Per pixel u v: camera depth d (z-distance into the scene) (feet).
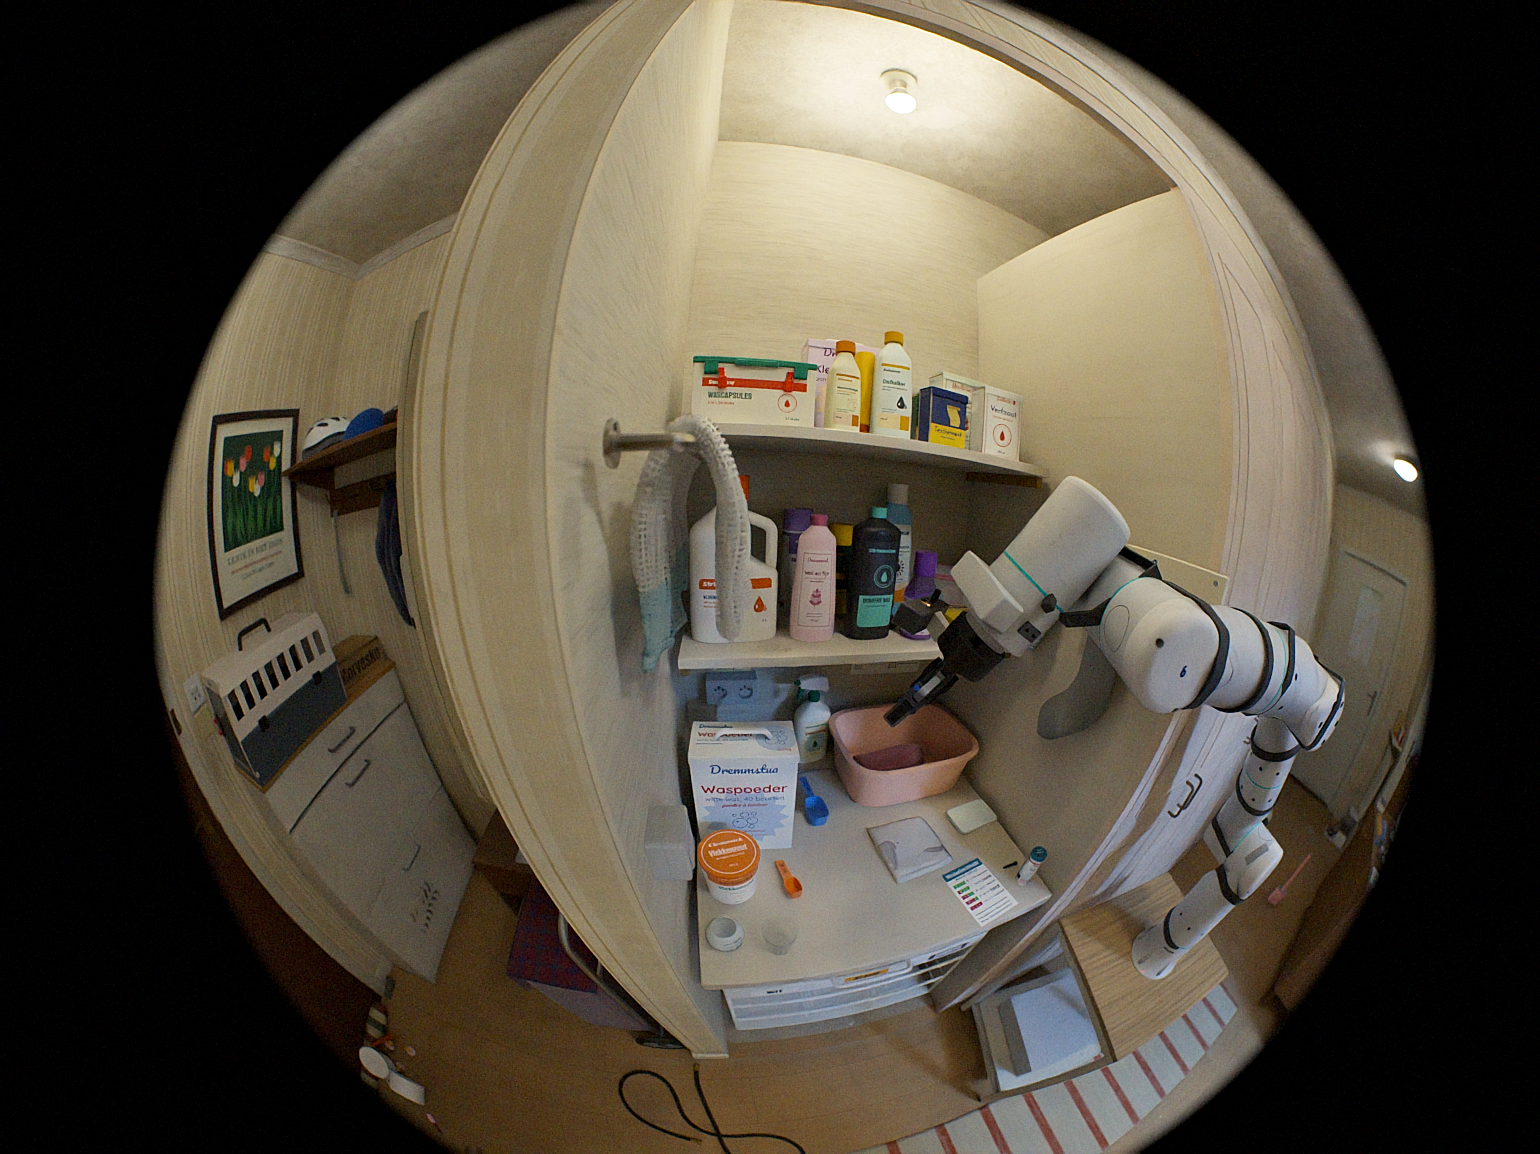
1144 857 2.216
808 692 3.485
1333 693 0.409
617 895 0.931
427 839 2.878
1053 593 1.108
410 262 1.561
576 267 0.479
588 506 0.809
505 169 0.279
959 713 3.360
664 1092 1.627
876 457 2.760
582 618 0.791
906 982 2.988
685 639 2.373
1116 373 1.474
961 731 3.128
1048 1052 1.433
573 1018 2.237
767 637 2.421
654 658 1.012
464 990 1.898
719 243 2.114
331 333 1.312
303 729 1.345
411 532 0.727
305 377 1.199
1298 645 0.560
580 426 0.700
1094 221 1.100
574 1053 1.784
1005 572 1.212
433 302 0.376
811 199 2.051
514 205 0.340
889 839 2.458
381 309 1.665
